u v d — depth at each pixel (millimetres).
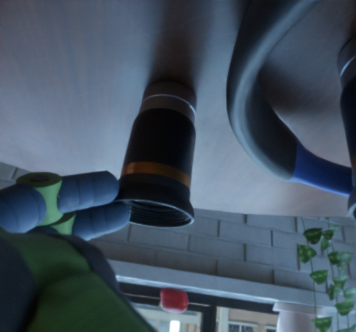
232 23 109
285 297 772
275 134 140
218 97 149
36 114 186
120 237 965
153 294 980
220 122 168
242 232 1064
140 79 144
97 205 106
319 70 125
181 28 114
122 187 114
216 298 1017
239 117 108
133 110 169
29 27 123
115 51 129
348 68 107
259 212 307
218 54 124
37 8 114
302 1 64
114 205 117
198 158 213
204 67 131
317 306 786
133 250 953
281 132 145
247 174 227
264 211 302
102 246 938
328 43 112
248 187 250
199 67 132
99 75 145
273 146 137
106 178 104
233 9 104
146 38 121
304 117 154
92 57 135
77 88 157
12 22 122
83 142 213
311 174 154
